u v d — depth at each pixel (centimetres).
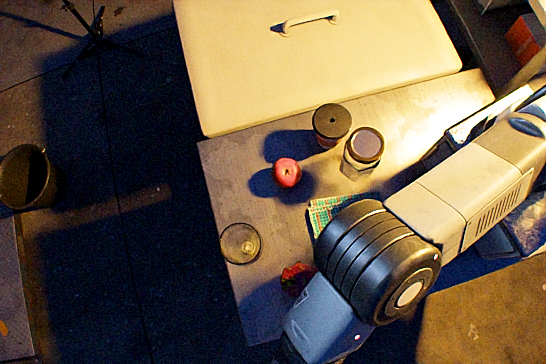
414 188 38.1
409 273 31.8
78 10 208.4
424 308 157.9
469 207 35.0
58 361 163.9
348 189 85.1
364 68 95.2
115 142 186.2
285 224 84.4
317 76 95.6
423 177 39.0
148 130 186.1
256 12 101.4
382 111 88.6
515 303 154.6
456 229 34.5
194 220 174.3
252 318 80.4
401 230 34.2
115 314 167.2
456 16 99.2
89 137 188.1
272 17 100.7
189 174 179.3
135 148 184.5
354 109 89.2
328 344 35.6
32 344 158.3
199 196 176.6
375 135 71.8
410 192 37.9
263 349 159.4
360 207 36.8
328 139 76.8
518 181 36.7
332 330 35.4
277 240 83.8
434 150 68.0
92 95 193.6
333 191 85.2
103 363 162.4
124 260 172.5
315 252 38.0
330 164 86.7
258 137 89.4
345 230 35.5
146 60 195.6
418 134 86.7
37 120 193.4
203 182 177.9
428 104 88.1
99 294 169.8
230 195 86.8
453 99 88.0
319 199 84.5
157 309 166.4
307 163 87.1
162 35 198.4
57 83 197.6
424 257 31.9
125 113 189.4
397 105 88.6
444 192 36.8
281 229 84.2
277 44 98.6
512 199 38.5
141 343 163.5
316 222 82.9
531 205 57.7
